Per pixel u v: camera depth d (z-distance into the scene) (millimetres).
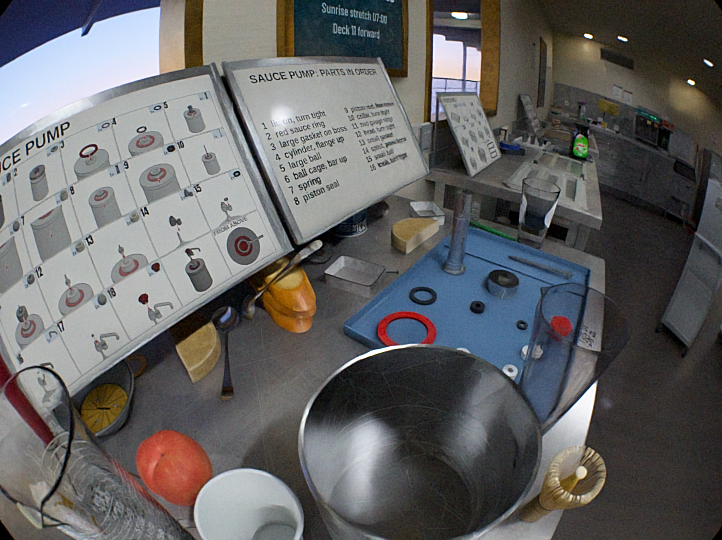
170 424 347
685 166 2859
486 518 201
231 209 436
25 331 211
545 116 4035
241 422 364
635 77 3077
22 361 199
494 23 1464
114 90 306
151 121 352
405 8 748
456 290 581
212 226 414
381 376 259
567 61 3712
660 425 1016
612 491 832
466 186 1137
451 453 303
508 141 1663
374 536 129
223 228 425
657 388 1217
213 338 446
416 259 675
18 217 211
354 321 510
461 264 620
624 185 3589
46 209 245
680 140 2989
